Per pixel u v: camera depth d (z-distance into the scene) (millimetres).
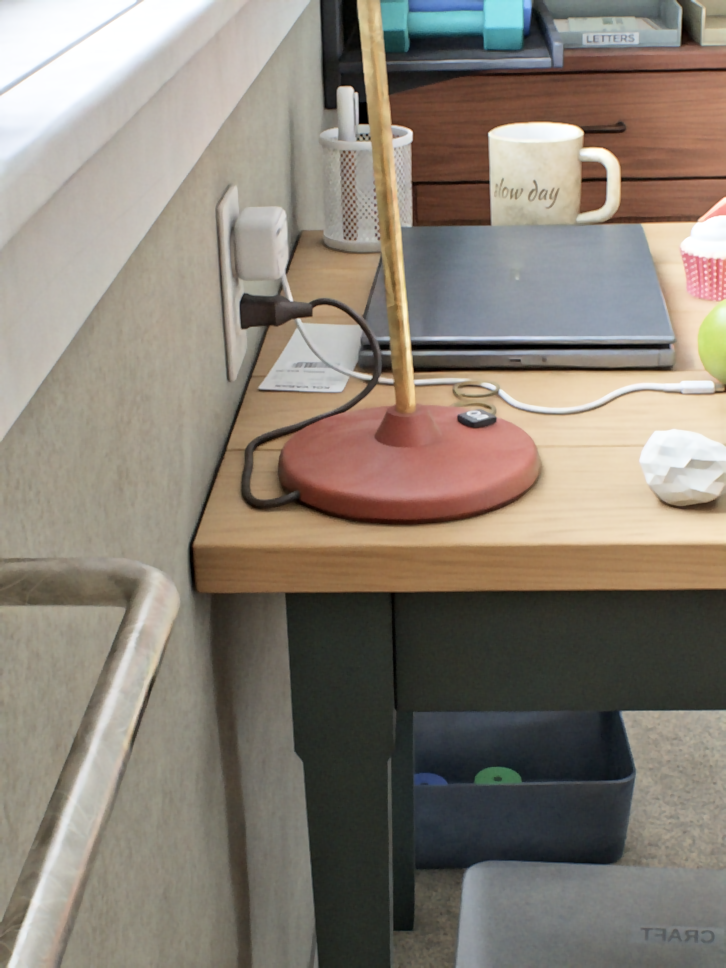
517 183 1412
